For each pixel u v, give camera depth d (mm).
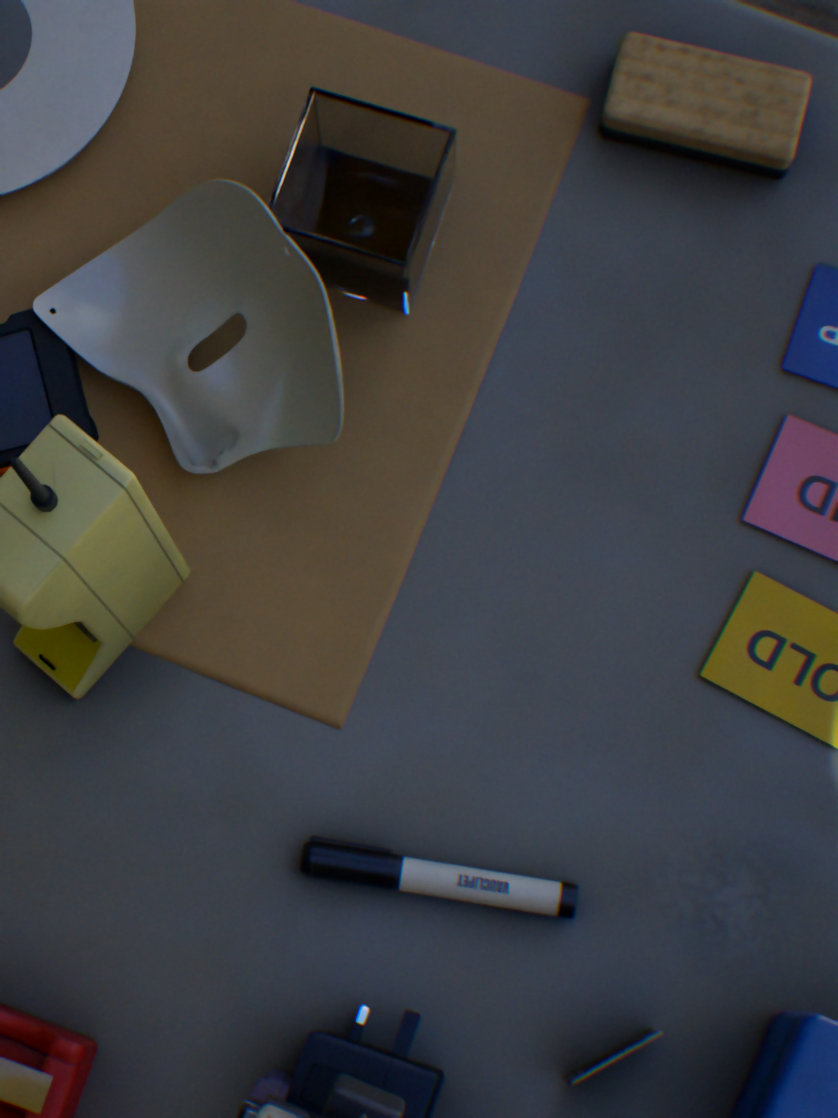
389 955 1068
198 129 1174
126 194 1174
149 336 1140
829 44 1119
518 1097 1043
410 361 1126
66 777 1117
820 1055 932
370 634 1102
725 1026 1031
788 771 1050
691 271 1108
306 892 1082
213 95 1177
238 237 1090
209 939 1087
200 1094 1072
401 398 1124
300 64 1170
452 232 1136
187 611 1122
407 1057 1057
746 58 1125
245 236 1085
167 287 1138
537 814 1069
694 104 1091
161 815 1104
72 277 1146
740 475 1083
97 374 1157
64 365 1143
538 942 1056
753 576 1069
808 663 1056
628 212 1121
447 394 1119
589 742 1071
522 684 1083
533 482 1102
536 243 1127
